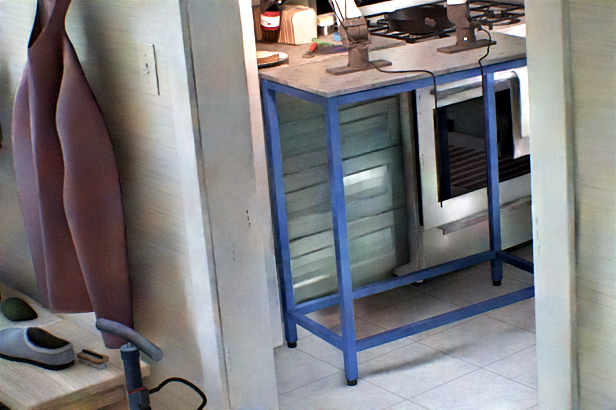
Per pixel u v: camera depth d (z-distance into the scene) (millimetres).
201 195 2856
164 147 2961
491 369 4136
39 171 3164
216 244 2898
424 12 4860
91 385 3155
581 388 2076
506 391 3979
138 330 3295
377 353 4328
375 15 5112
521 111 4793
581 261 2010
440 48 4257
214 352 2972
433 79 3964
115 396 3236
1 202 3817
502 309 4591
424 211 4705
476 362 4195
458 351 4288
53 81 3091
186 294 3047
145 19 2892
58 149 3144
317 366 4270
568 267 2012
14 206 3745
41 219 3209
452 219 4795
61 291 3252
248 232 2943
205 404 3042
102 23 3056
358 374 4186
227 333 2962
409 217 4769
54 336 3311
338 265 3995
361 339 4106
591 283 2004
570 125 1951
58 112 3071
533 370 4102
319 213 4506
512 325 4451
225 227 2903
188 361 3120
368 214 4658
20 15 3407
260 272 2984
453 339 4383
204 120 2818
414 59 4173
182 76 2790
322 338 4198
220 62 2813
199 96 2798
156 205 3058
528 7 1945
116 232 3084
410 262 4828
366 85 3884
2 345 3335
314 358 4332
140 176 3087
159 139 2971
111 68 3073
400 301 4742
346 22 4043
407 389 4052
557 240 2016
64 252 3222
